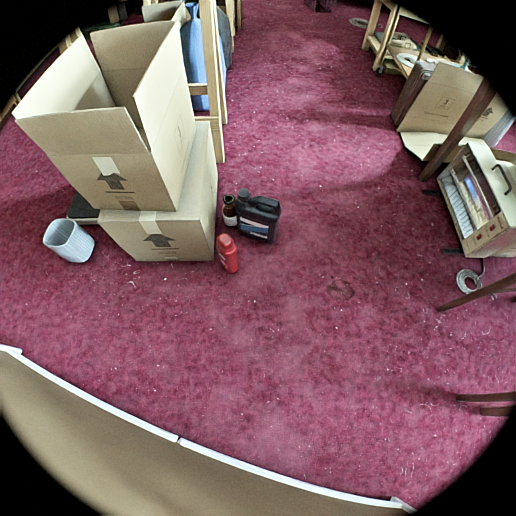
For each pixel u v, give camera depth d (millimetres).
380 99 1467
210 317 913
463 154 944
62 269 975
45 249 1010
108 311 912
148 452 547
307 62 1618
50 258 993
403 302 948
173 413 784
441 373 841
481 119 1174
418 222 1098
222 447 747
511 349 870
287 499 540
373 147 1282
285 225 1076
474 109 802
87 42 1823
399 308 938
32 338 860
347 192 1154
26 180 1167
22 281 949
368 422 780
